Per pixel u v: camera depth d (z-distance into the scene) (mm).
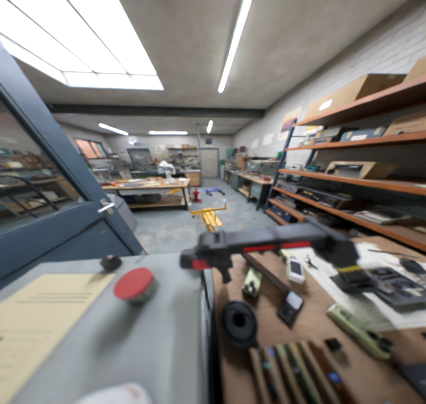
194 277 324
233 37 1047
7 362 189
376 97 717
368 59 1066
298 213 1475
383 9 890
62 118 3108
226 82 1721
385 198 1039
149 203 2396
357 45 1127
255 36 1075
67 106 2378
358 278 298
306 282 396
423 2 795
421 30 811
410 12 845
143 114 2527
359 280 322
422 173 856
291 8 877
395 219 779
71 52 1374
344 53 1229
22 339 213
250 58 1312
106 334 220
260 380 201
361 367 235
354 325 275
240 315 315
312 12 902
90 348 204
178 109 2571
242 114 2734
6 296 284
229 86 1817
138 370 182
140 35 1054
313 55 1283
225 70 1438
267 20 951
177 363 188
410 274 410
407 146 905
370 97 742
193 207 2547
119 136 5007
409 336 275
